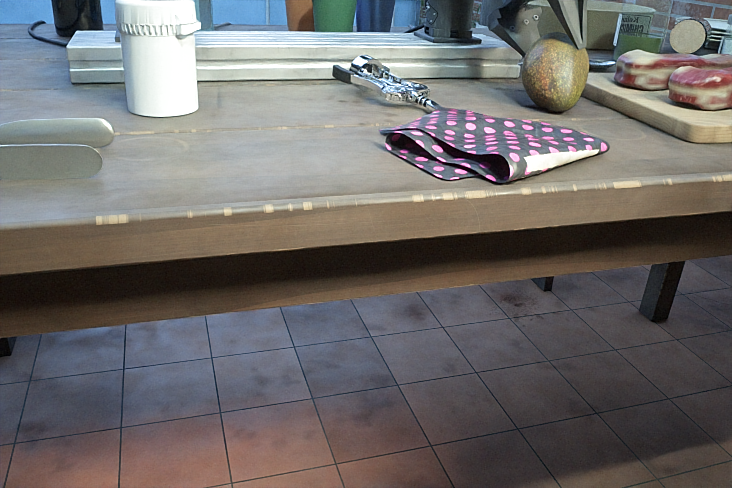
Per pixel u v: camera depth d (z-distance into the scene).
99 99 0.628
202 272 0.485
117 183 0.426
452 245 0.544
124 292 0.473
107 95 0.645
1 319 0.453
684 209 0.512
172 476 1.169
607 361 1.573
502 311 1.764
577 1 0.652
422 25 0.901
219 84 0.715
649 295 1.751
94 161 0.428
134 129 0.541
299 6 1.071
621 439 1.321
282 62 0.746
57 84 0.679
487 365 1.534
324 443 1.269
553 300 1.834
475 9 4.606
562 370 1.530
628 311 1.799
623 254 0.609
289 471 1.197
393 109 0.651
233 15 3.924
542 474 1.222
